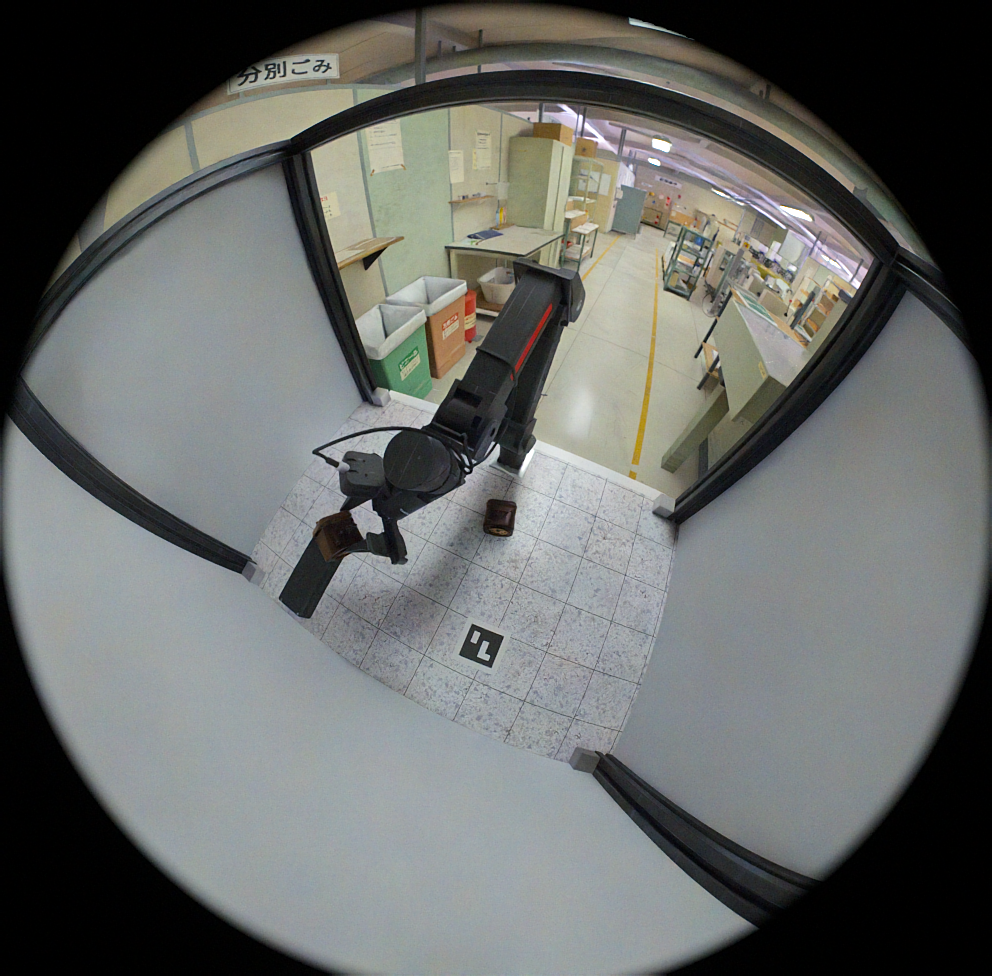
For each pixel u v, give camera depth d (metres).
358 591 0.518
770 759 0.120
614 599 0.527
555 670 0.467
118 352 0.122
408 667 0.461
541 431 1.783
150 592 0.155
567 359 2.147
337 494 0.612
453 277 2.022
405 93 0.088
